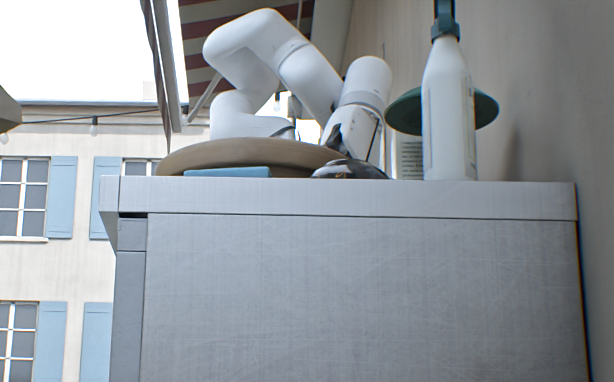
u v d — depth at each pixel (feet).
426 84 4.230
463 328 3.742
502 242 3.827
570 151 3.967
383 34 9.772
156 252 3.899
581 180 3.829
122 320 3.836
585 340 3.754
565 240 3.814
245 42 6.788
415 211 3.882
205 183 3.968
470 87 4.206
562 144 4.070
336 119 5.630
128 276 3.885
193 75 15.152
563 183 3.879
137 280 3.878
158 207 3.951
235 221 3.915
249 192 3.946
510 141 4.881
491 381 3.681
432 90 4.192
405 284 3.803
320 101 6.047
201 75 15.190
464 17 6.015
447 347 3.726
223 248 3.887
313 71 5.984
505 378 3.681
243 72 7.092
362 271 3.827
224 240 3.896
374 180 3.928
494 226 3.846
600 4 3.670
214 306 3.823
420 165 5.072
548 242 3.816
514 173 4.795
